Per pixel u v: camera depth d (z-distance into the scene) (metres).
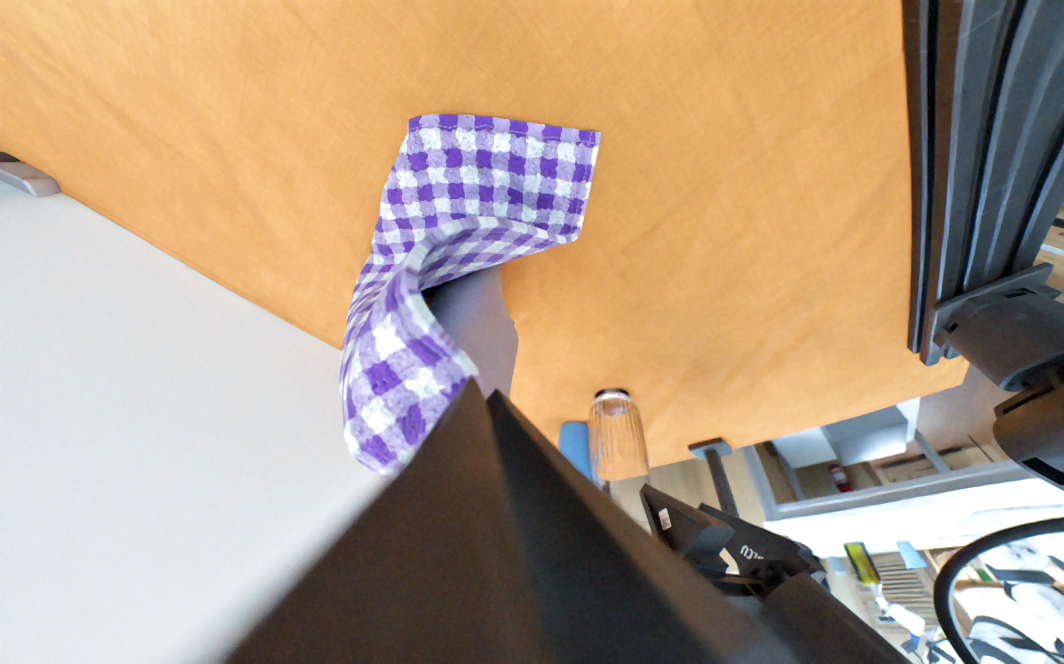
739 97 0.141
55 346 0.172
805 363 0.295
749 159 0.163
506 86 0.148
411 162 0.166
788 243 0.199
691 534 0.141
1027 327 0.149
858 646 0.102
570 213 0.193
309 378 0.307
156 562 0.167
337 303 0.285
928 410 1.609
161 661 0.150
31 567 0.135
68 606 0.137
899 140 0.143
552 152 0.168
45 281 0.179
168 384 0.215
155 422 0.199
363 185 0.194
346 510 0.276
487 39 0.133
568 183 0.181
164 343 0.223
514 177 0.180
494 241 0.136
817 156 0.156
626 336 0.287
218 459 0.221
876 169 0.156
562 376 0.347
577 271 0.235
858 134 0.145
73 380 0.172
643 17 0.122
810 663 0.106
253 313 0.291
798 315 0.248
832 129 0.145
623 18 0.123
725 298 0.242
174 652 0.155
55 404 0.162
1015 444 0.144
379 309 0.087
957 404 1.539
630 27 0.126
